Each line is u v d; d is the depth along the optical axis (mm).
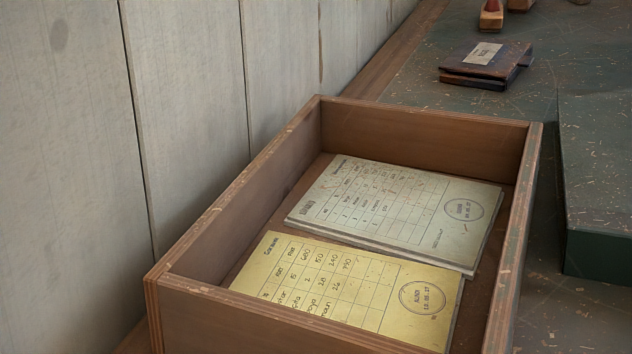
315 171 537
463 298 392
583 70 718
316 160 554
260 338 325
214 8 458
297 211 472
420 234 439
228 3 475
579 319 388
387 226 449
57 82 330
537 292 409
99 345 384
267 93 550
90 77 351
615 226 409
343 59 719
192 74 441
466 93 686
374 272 406
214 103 472
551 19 880
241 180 434
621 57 743
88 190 359
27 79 313
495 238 443
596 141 505
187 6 427
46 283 339
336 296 388
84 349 372
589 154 489
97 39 353
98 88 357
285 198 502
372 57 821
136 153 394
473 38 782
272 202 478
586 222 414
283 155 488
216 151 482
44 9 318
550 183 520
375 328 363
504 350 292
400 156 534
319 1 636
